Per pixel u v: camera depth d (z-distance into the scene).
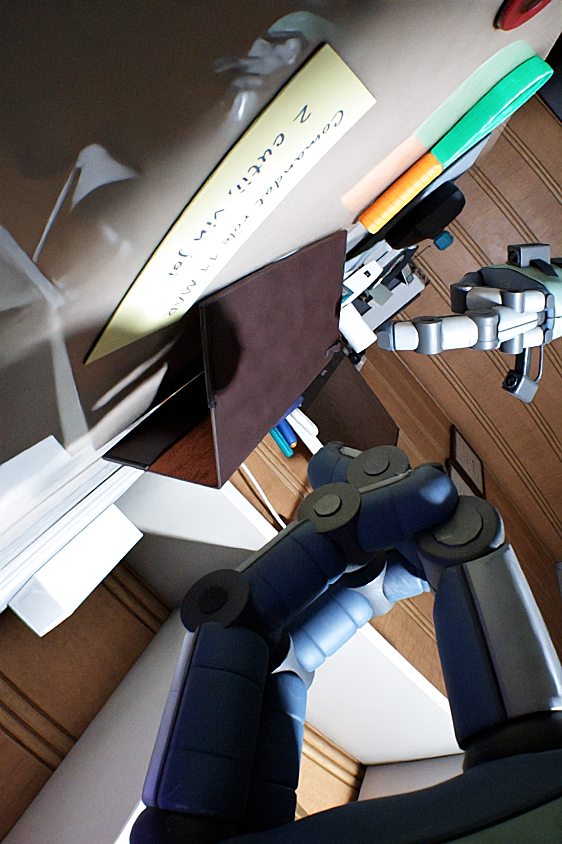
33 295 0.070
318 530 0.098
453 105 0.160
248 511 0.442
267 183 0.105
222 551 0.473
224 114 0.065
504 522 1.811
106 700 0.442
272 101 0.069
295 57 0.061
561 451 1.861
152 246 0.092
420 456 1.492
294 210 0.149
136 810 0.217
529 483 1.992
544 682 0.059
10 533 0.242
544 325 0.249
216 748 0.066
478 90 0.162
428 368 1.945
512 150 1.400
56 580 0.332
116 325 0.113
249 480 0.828
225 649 0.082
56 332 0.090
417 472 0.100
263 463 0.884
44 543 0.292
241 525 0.444
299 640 0.104
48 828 0.251
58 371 0.110
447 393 1.962
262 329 0.204
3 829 0.285
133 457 0.266
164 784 0.061
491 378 1.852
